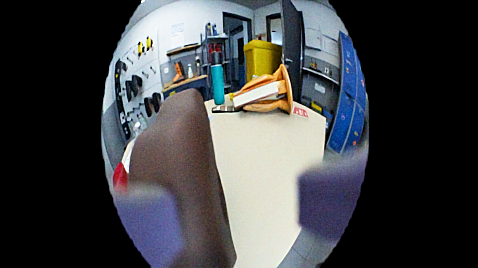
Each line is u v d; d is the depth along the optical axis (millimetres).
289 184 172
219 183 159
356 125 395
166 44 1186
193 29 1402
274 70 1606
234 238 111
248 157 246
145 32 692
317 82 1291
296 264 230
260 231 115
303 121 364
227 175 208
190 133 50
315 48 1018
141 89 1055
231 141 298
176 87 1302
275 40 5500
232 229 123
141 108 1160
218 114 451
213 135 327
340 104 710
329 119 1025
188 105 106
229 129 349
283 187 170
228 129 350
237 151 265
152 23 717
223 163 235
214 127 366
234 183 192
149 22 640
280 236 100
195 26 1395
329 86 1051
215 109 486
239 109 467
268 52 1440
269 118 396
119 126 797
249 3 1558
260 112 443
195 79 1437
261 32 2069
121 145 839
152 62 1052
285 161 221
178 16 1058
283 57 1050
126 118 903
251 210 146
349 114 548
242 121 388
